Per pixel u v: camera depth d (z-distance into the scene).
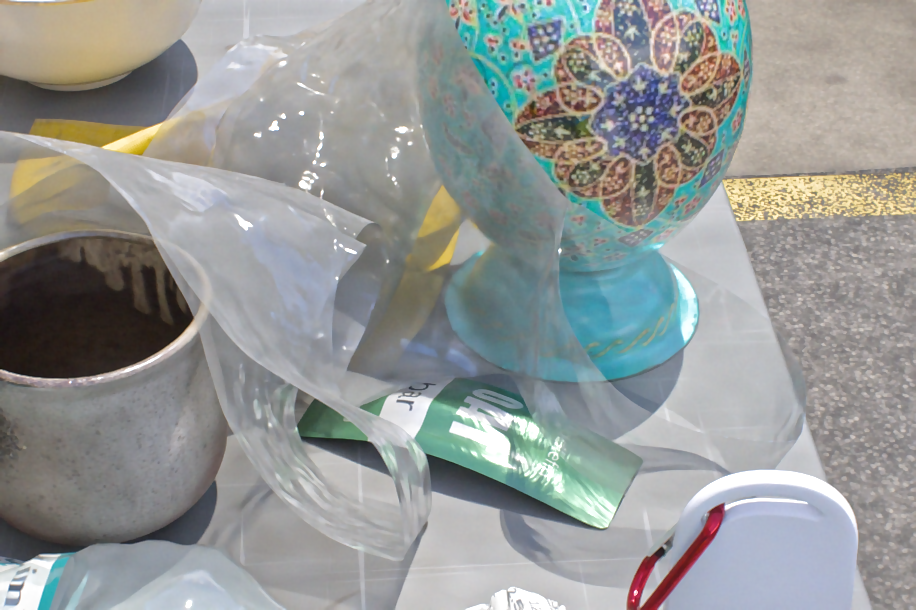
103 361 0.665
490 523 0.637
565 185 0.633
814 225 2.363
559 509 0.636
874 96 2.629
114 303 0.648
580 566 0.620
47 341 0.653
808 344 2.159
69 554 0.573
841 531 0.507
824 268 2.285
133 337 0.659
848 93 2.636
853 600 0.607
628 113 0.617
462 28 0.628
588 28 0.608
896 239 2.338
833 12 2.840
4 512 0.606
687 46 0.618
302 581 0.614
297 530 0.634
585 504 0.638
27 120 0.858
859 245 2.327
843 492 1.950
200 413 0.604
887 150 2.509
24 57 0.829
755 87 2.649
